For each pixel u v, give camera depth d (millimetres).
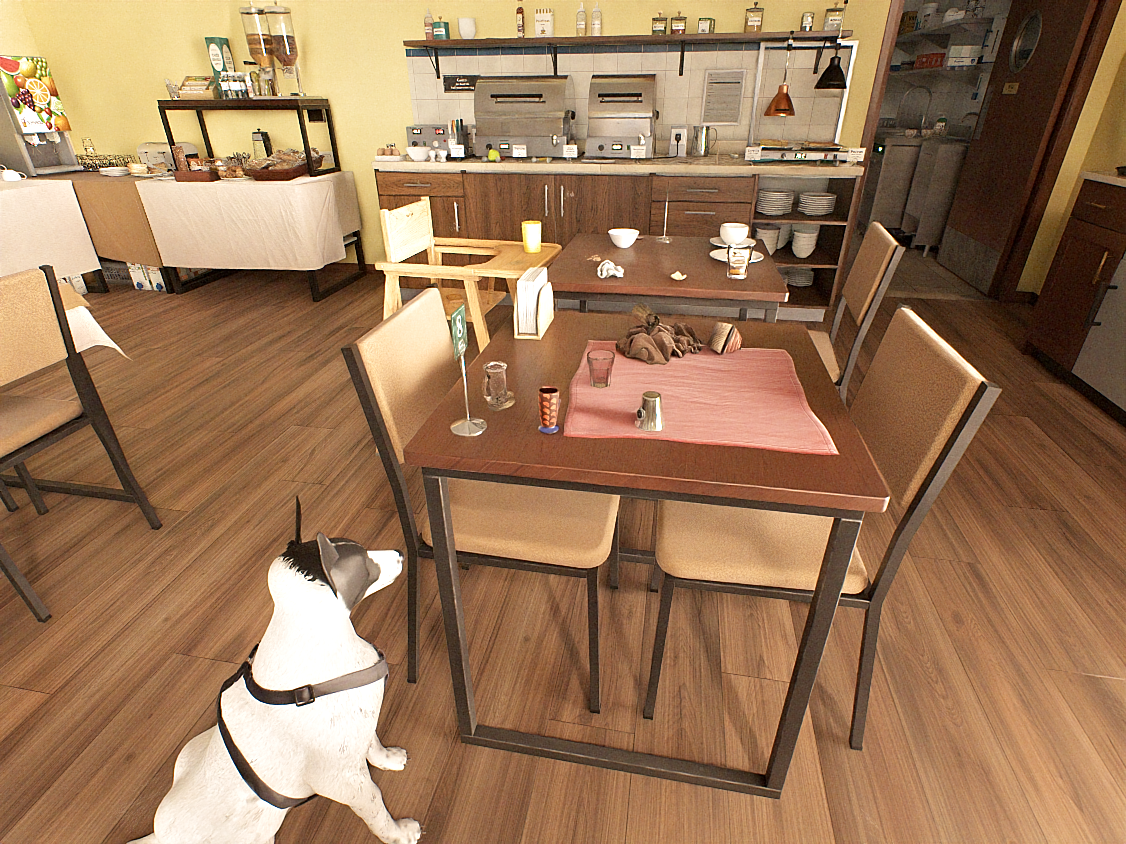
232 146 4403
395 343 1130
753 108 3582
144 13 4073
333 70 4025
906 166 5179
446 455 897
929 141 4943
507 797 1185
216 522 1957
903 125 6421
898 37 5963
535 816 1154
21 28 4209
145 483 2157
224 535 1899
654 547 1835
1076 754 1254
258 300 4085
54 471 2231
